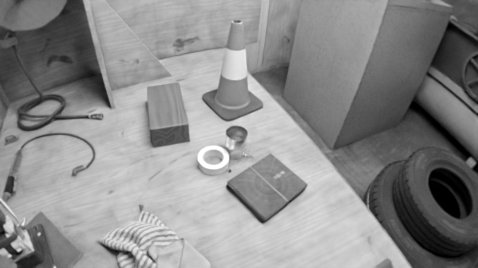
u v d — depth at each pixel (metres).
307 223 0.871
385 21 0.902
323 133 1.486
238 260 0.787
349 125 1.349
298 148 1.098
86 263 0.757
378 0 0.866
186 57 1.584
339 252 0.799
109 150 1.071
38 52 1.214
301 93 1.566
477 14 1.163
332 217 0.885
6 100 1.301
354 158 1.419
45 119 1.143
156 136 1.043
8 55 1.138
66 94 1.340
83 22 1.222
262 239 0.833
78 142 1.099
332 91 1.312
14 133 1.137
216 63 1.538
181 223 0.866
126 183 0.965
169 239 0.798
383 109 1.392
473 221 0.772
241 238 0.835
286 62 2.007
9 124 1.182
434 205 0.825
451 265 0.793
